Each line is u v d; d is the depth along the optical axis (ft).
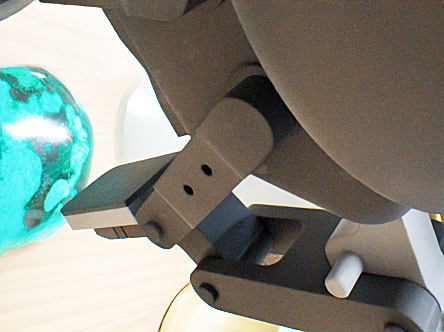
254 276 0.402
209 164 0.341
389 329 0.334
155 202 0.424
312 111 0.187
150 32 0.350
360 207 0.316
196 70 0.342
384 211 0.311
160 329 0.863
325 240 0.411
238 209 0.466
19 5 0.505
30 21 0.790
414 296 0.339
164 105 0.379
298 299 0.379
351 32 0.164
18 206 0.589
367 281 0.359
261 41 0.186
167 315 0.879
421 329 0.327
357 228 0.356
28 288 0.692
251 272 0.407
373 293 0.348
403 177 0.194
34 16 0.798
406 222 0.336
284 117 0.298
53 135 0.642
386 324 0.339
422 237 0.349
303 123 0.196
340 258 0.366
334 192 0.323
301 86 0.184
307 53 0.176
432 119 0.167
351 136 0.186
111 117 0.885
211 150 0.334
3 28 0.748
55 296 0.722
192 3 0.286
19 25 0.772
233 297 0.421
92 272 0.782
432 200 0.205
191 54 0.338
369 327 0.351
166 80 0.361
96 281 0.785
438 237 0.377
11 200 0.582
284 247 0.470
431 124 0.168
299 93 0.186
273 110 0.293
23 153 0.601
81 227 0.517
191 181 0.358
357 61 0.168
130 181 0.501
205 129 0.315
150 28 0.349
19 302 0.677
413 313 0.331
